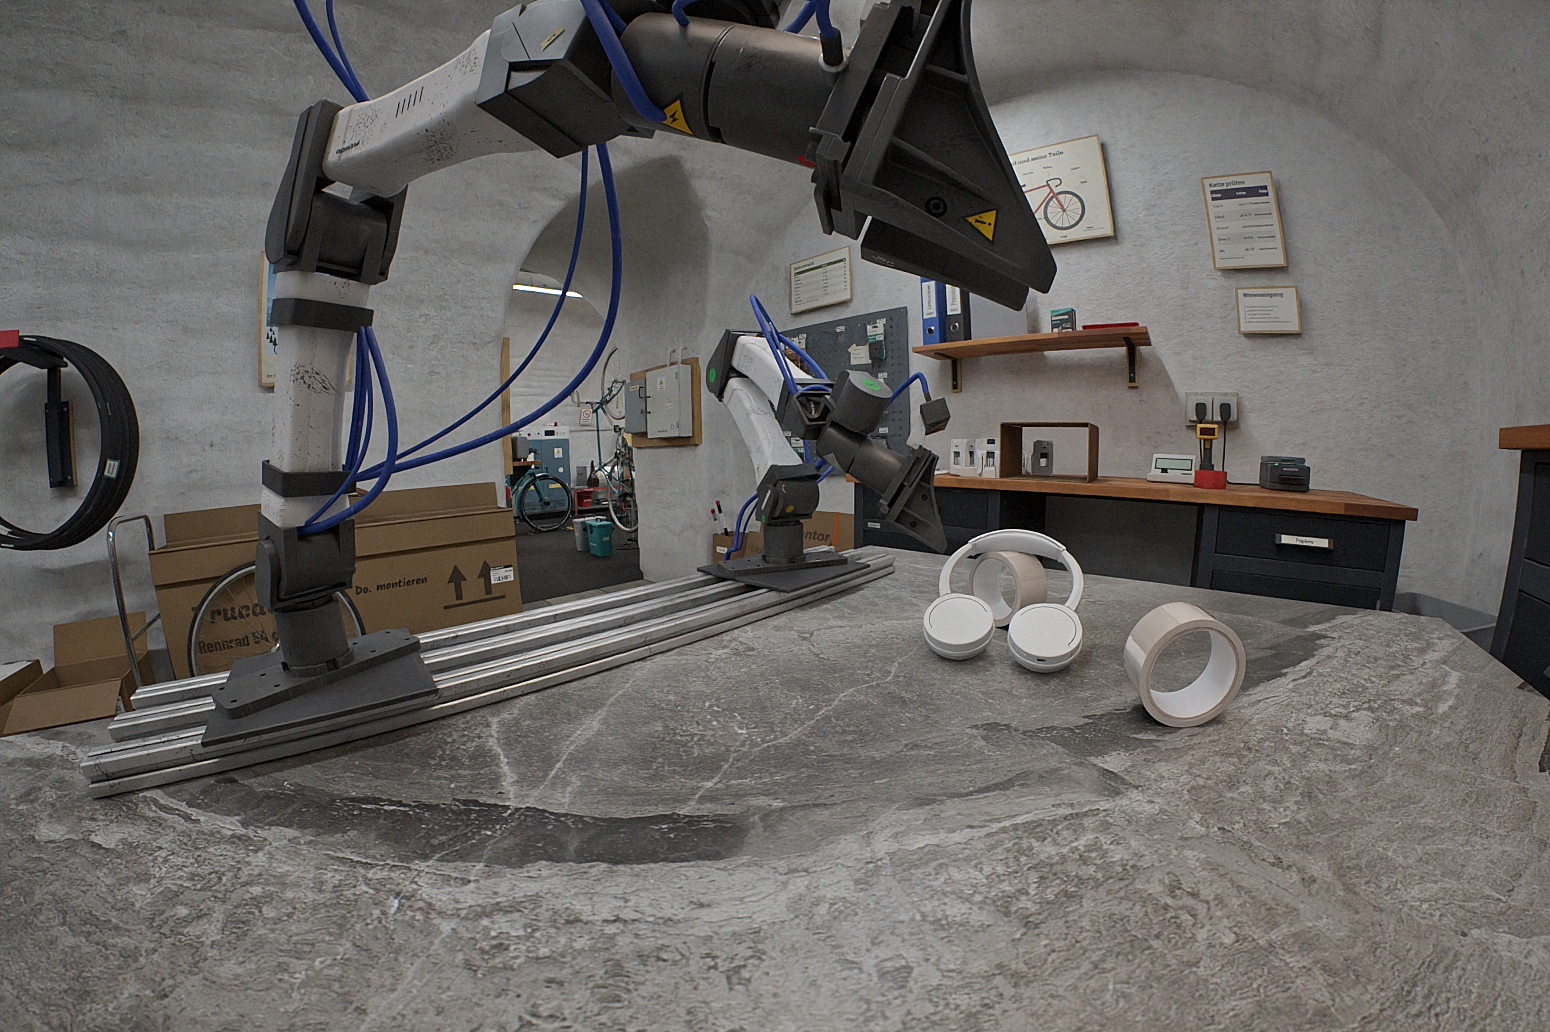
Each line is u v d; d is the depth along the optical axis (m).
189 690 0.303
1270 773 0.243
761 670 0.503
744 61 0.159
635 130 0.235
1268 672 0.379
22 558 0.799
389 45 1.050
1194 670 0.415
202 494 1.330
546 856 0.241
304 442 0.303
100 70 0.516
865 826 0.271
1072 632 0.448
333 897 0.178
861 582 0.820
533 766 0.327
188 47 0.660
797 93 0.161
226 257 1.198
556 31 0.164
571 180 1.894
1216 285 1.363
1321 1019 0.087
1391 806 0.170
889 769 0.328
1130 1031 0.118
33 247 0.649
